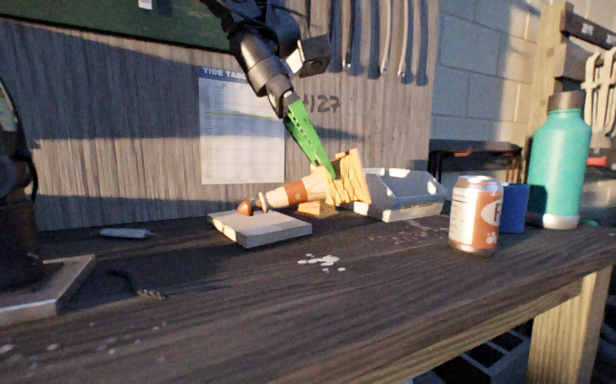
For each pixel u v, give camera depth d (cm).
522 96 140.0
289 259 39.9
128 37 55.0
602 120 122.1
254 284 32.4
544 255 41.6
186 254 41.9
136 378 18.9
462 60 116.5
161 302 28.4
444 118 116.9
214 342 22.4
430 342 26.8
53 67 50.8
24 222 27.7
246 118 67.5
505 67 130.1
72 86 52.3
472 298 29.5
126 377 18.9
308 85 73.7
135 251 43.2
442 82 113.0
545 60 127.8
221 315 26.2
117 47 54.5
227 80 64.3
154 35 55.9
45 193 52.9
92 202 56.4
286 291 30.7
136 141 58.2
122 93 55.9
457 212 41.0
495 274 35.1
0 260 26.1
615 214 173.0
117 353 21.2
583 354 55.1
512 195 51.3
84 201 55.8
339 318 25.7
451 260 39.6
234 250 43.6
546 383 60.1
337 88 77.8
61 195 54.0
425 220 63.1
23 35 48.4
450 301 28.7
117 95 55.6
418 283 32.6
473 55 119.1
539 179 56.4
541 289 35.9
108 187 57.2
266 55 38.5
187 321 25.2
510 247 45.1
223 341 22.6
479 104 125.8
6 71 48.1
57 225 54.4
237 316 26.0
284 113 43.3
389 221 61.7
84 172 55.1
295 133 45.5
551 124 54.7
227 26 38.5
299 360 20.6
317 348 21.8
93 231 54.1
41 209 53.0
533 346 62.0
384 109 86.3
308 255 41.4
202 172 64.9
